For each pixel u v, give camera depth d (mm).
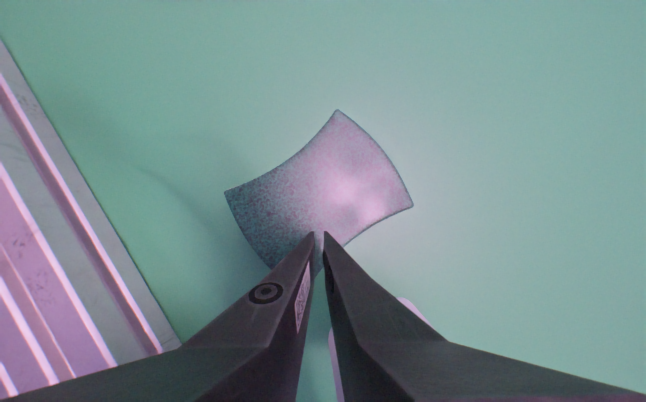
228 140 150
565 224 153
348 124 125
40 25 151
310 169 122
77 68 150
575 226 153
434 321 145
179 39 154
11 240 102
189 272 142
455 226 151
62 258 106
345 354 55
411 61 159
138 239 143
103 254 126
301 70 155
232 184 148
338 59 157
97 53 151
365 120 154
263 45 156
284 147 151
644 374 147
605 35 166
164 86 151
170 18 155
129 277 131
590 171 157
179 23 155
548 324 148
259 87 153
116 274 126
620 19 167
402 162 153
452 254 149
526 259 150
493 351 145
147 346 123
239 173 148
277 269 66
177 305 140
